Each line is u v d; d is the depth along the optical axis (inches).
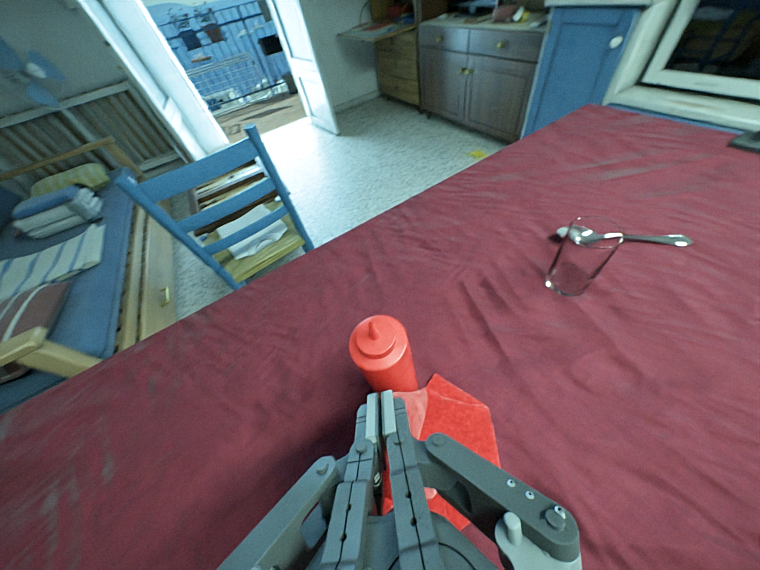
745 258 15.90
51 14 71.51
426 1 80.39
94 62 79.94
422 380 14.35
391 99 125.07
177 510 12.38
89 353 36.26
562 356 14.02
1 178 68.50
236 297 20.40
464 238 20.58
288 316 18.48
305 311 18.52
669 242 17.24
